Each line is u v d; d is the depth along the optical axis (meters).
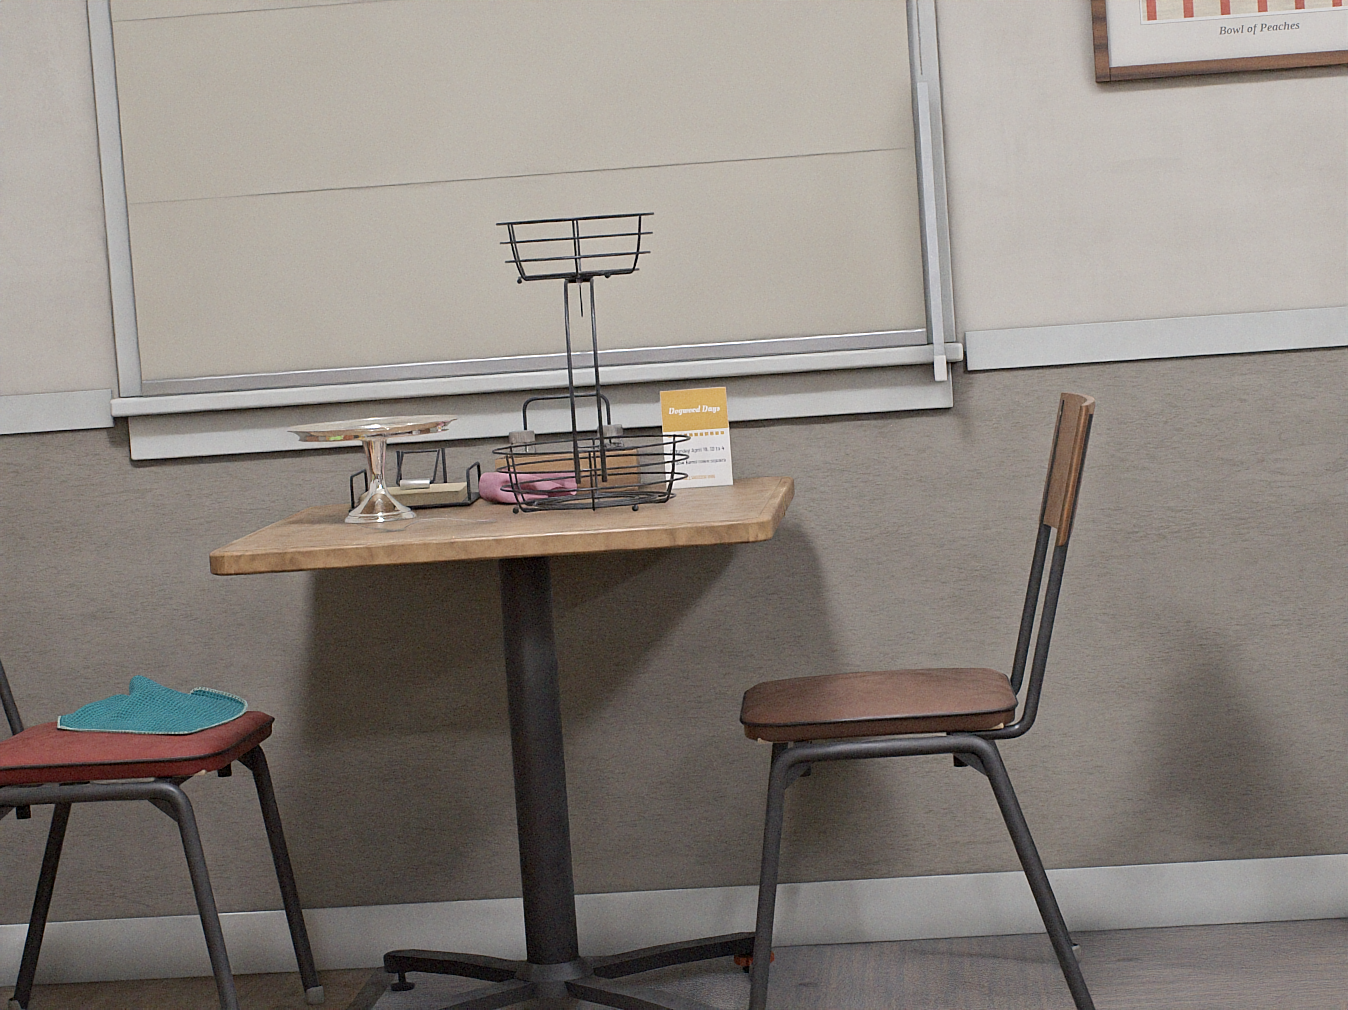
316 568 4.423
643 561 5.213
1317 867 5.161
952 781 5.203
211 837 5.307
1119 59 5.075
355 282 5.175
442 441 5.222
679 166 5.119
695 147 5.113
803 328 5.124
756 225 5.117
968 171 5.121
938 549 5.174
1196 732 5.165
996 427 5.150
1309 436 5.113
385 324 5.176
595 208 5.134
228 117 5.167
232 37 5.156
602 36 5.110
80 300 5.250
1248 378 5.113
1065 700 5.178
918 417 5.159
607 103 5.118
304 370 5.185
